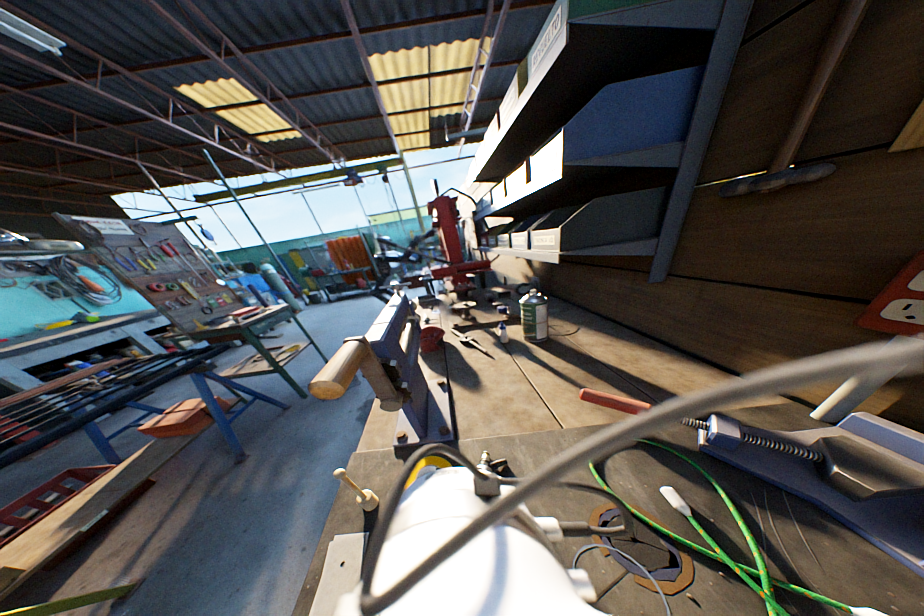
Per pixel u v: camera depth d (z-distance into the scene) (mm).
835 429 289
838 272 282
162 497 1196
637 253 466
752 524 226
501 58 3733
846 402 287
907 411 261
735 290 386
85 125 4036
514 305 997
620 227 457
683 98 352
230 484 1206
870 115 237
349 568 240
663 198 431
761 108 306
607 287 684
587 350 571
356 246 6110
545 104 485
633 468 292
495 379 518
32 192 5937
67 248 3175
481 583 60
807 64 264
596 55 362
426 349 705
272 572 828
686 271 454
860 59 234
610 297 683
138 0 2329
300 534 931
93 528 1067
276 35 2873
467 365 593
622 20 294
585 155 390
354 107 4466
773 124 300
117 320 2455
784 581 191
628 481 279
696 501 250
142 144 4825
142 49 2829
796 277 316
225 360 3010
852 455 237
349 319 3980
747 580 189
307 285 8463
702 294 437
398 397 281
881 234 248
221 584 819
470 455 346
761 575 191
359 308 4671
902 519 207
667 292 504
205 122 4380
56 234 6136
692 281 448
